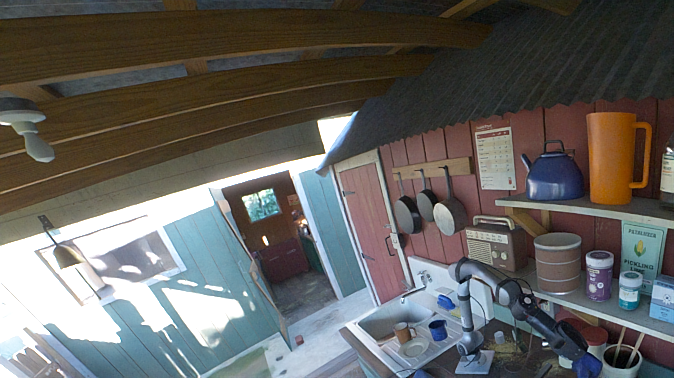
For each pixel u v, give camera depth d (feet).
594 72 2.283
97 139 2.215
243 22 1.700
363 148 4.877
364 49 3.981
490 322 5.237
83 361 5.007
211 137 4.391
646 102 2.258
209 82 2.447
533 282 3.469
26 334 3.489
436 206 4.357
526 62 2.952
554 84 2.470
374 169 5.529
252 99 3.872
